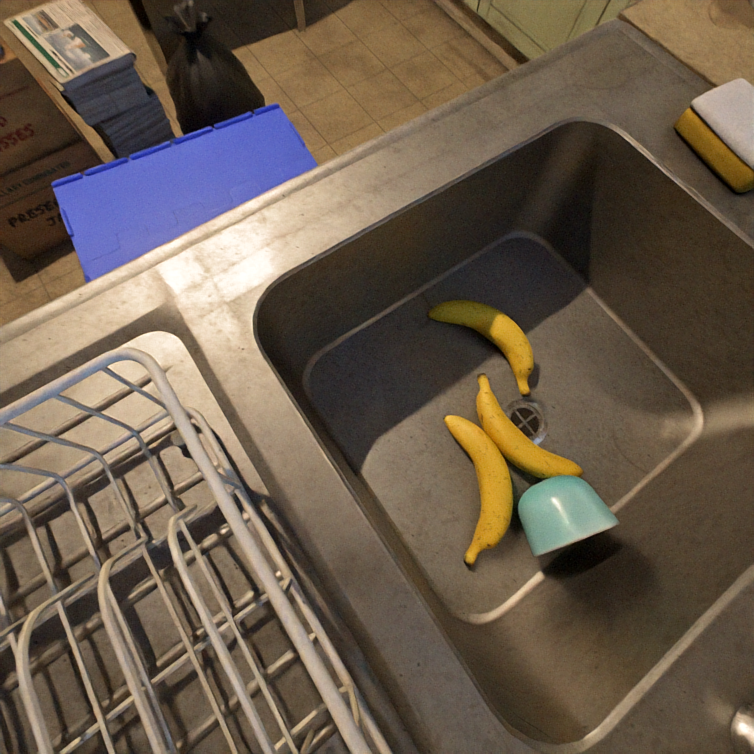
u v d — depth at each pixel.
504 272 0.546
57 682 0.243
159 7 1.795
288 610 0.175
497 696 0.273
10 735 0.235
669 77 0.437
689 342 0.463
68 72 1.013
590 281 0.535
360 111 1.626
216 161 1.070
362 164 0.381
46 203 1.236
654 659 0.259
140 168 1.053
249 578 0.265
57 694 0.242
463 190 0.400
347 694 0.246
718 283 0.406
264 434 0.292
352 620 0.256
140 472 0.286
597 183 0.457
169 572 0.262
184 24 1.234
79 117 1.561
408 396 0.483
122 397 0.302
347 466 0.397
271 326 0.362
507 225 0.543
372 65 1.721
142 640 0.252
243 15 1.800
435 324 0.516
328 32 1.783
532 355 0.475
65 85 1.008
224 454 0.276
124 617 0.243
